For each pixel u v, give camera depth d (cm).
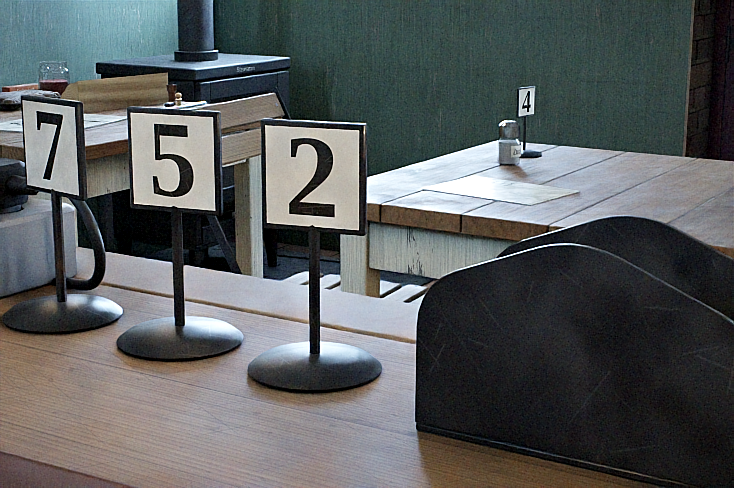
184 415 58.7
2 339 70.0
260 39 481.0
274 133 62.7
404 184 209.2
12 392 61.7
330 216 62.7
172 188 67.5
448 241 193.8
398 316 74.7
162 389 62.2
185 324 69.5
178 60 424.4
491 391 54.5
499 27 427.7
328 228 62.9
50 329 70.9
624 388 51.1
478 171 221.8
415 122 452.1
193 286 81.1
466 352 54.8
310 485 51.1
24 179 79.2
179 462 53.4
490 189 204.1
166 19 467.5
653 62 401.8
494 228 183.5
